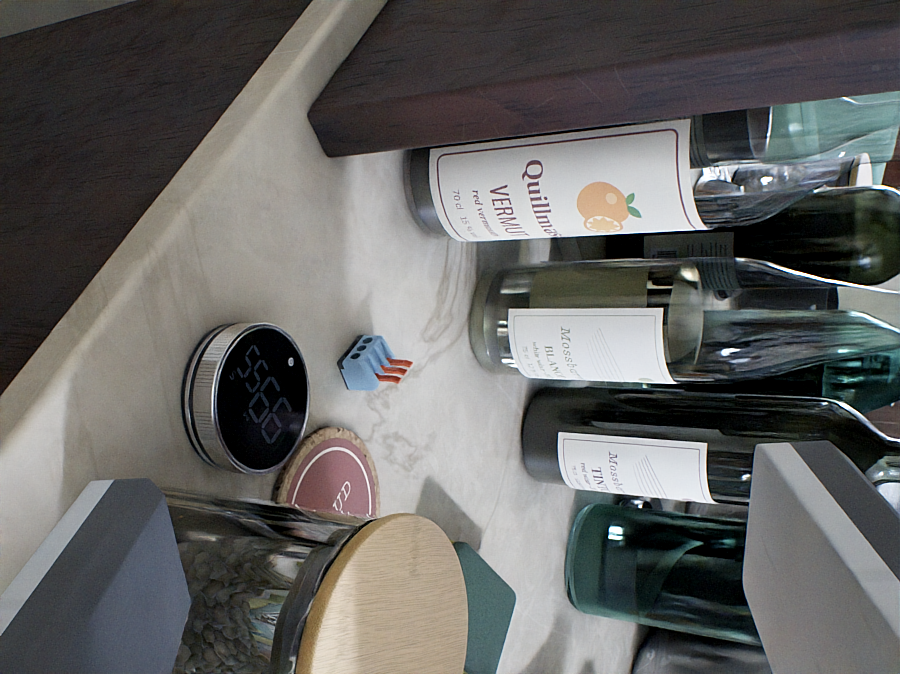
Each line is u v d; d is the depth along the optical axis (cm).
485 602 61.9
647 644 97.1
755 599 11.1
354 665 32.6
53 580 9.6
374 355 52.6
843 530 8.8
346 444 53.0
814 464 10.0
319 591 31.7
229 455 43.4
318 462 51.1
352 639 32.4
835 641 8.6
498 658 64.0
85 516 10.9
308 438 50.5
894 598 7.7
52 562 10.0
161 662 11.3
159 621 11.3
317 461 51.0
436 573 36.6
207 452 43.8
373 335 53.4
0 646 8.6
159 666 11.2
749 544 11.2
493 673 63.5
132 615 10.4
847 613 8.3
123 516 10.8
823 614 8.9
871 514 9.0
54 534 10.6
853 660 8.2
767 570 10.6
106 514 10.9
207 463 44.9
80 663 9.0
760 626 11.0
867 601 7.9
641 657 95.9
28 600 9.3
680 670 93.1
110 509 11.0
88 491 11.5
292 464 49.4
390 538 33.8
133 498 11.2
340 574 31.7
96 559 10.0
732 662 91.5
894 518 8.9
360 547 32.5
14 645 8.6
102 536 10.4
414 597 35.4
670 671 93.5
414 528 35.1
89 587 9.6
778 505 10.1
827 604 8.8
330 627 31.3
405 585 34.8
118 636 10.0
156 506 11.4
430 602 36.4
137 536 10.7
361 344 53.1
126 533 10.6
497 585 63.1
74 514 11.0
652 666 94.7
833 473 9.8
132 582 10.5
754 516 11.0
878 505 9.1
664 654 95.2
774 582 10.4
